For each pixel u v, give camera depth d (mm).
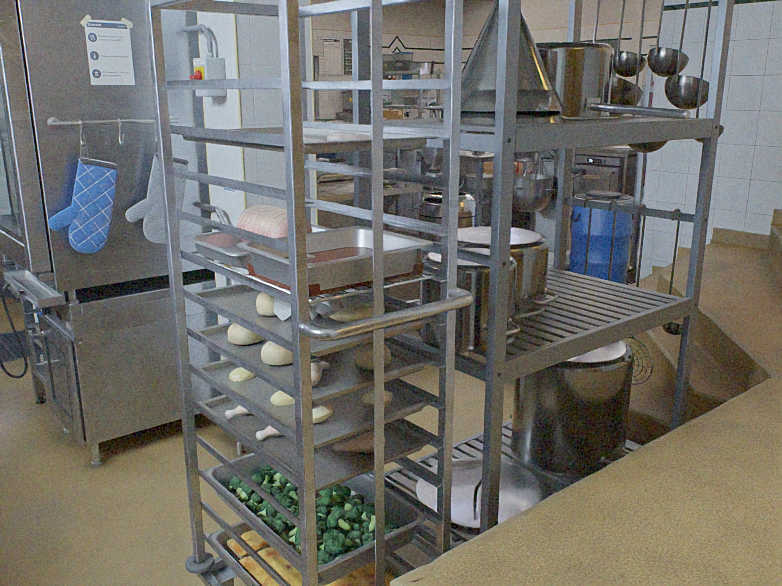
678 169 4649
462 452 2334
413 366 1515
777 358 2566
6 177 2786
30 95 2348
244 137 1345
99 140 2510
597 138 1673
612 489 1724
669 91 2091
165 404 2901
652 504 1661
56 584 2118
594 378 2081
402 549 2278
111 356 2718
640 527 1574
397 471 2201
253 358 1611
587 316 1971
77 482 2669
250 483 1595
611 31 10797
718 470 1810
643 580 1404
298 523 1446
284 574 1763
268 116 2547
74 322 2604
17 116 2337
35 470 2754
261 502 1784
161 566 2197
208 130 1457
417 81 1443
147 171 2640
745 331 2854
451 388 1551
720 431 2017
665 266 4839
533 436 2199
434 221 4192
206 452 2890
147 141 2617
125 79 2520
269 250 1511
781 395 2255
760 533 1552
